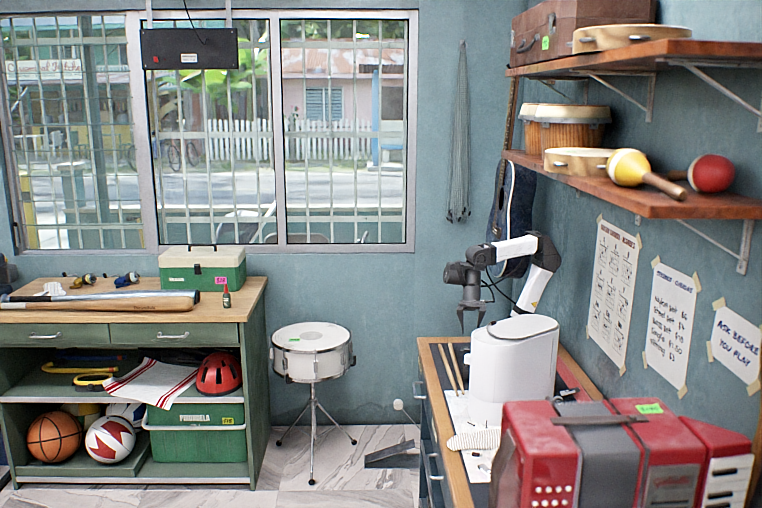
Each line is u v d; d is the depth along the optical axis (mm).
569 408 1073
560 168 1477
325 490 2678
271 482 2731
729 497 953
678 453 930
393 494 2653
